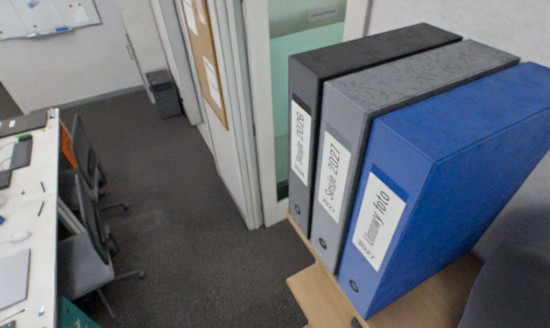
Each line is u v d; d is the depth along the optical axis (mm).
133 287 2272
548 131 336
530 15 365
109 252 2048
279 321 2080
